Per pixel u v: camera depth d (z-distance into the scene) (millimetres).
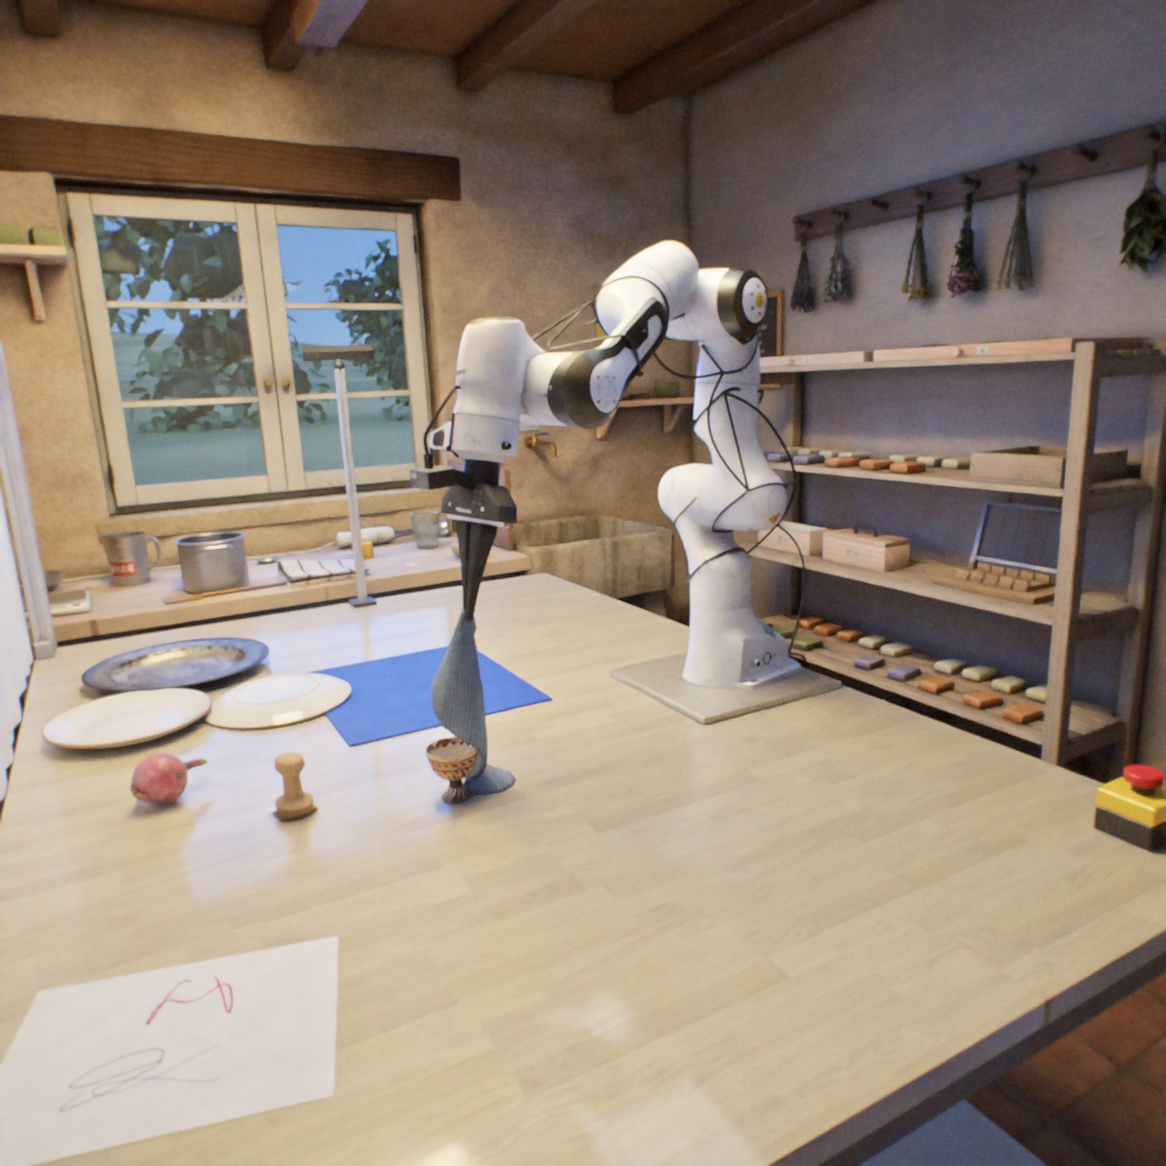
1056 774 1203
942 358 2191
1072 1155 1553
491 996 809
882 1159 1297
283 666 1811
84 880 1032
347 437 2205
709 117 3308
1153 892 928
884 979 811
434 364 3150
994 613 2545
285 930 921
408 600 2333
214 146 2623
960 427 2556
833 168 2827
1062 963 824
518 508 3351
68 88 2425
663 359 3547
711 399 1405
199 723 1513
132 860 1072
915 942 862
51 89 2404
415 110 2897
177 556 2783
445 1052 743
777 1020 765
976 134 2379
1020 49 2240
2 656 1511
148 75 2515
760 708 1474
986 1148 1308
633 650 1827
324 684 1604
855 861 1009
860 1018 764
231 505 2897
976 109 2368
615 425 3488
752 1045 738
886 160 2645
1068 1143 1577
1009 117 2291
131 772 1325
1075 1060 1764
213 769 1325
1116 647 2250
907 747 1307
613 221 3325
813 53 2828
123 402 2709
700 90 3330
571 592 2351
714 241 3386
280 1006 805
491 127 3040
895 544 2557
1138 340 2026
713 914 920
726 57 2723
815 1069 710
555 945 879
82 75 2439
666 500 1575
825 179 2863
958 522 2606
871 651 2791
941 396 2597
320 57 2721
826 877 979
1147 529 2089
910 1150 1310
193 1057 748
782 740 1349
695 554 1539
